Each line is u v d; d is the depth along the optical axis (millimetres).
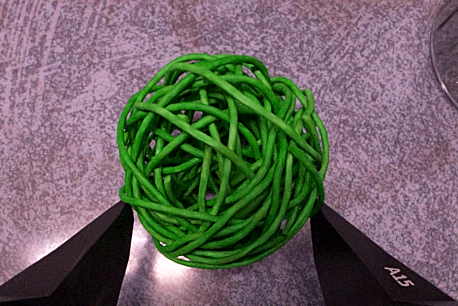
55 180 144
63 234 147
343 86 141
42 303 73
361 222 148
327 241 108
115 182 145
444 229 148
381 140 144
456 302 71
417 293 78
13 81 139
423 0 137
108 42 138
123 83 140
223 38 139
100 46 138
